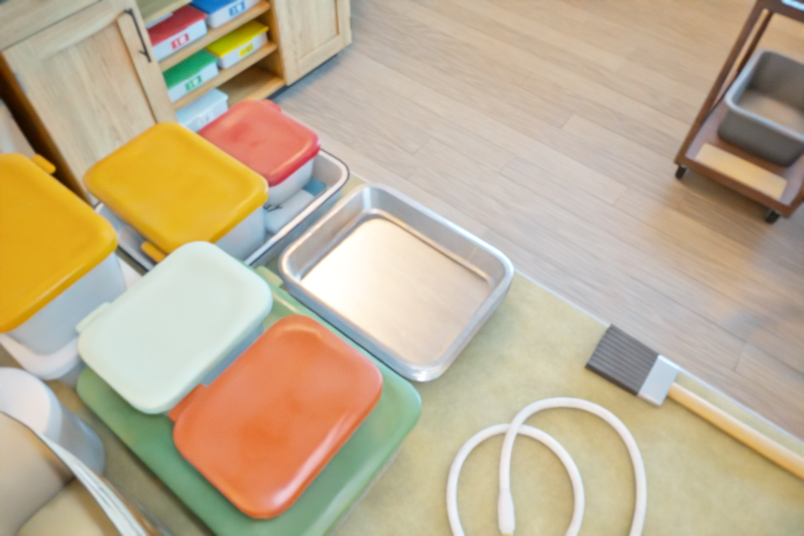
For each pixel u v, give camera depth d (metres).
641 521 0.477
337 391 0.390
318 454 0.364
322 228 0.607
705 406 0.536
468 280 0.602
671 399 0.549
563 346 0.581
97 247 0.450
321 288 0.593
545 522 0.483
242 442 0.368
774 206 1.881
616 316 1.769
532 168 2.135
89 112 1.649
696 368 1.669
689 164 1.985
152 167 0.587
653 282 1.845
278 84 2.247
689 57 2.565
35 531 0.388
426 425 0.531
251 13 1.962
